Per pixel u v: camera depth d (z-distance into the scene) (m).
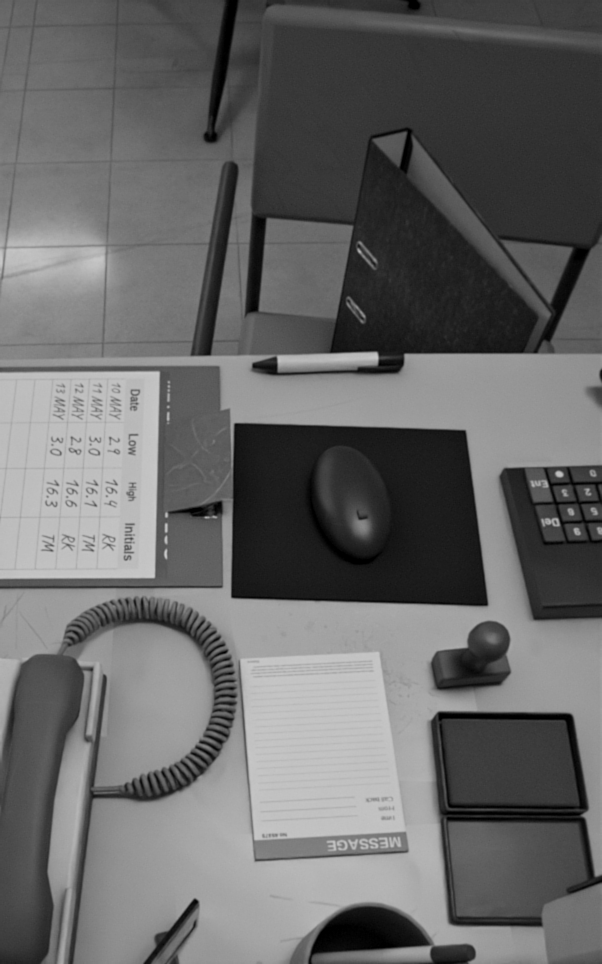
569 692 0.619
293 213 1.043
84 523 0.676
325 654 0.632
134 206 1.921
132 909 0.556
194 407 0.725
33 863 0.499
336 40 0.870
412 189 0.818
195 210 1.915
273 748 0.597
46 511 0.681
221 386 0.738
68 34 2.211
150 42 2.193
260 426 0.716
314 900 0.559
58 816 0.554
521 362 0.751
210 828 0.579
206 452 0.688
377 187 0.868
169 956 0.528
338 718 0.606
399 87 0.902
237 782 0.592
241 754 0.600
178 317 1.777
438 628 0.641
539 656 0.631
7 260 1.850
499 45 0.854
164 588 0.655
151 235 1.881
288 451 0.706
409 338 0.936
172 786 0.576
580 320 1.777
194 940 0.548
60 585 0.653
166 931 0.545
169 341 1.749
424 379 0.742
